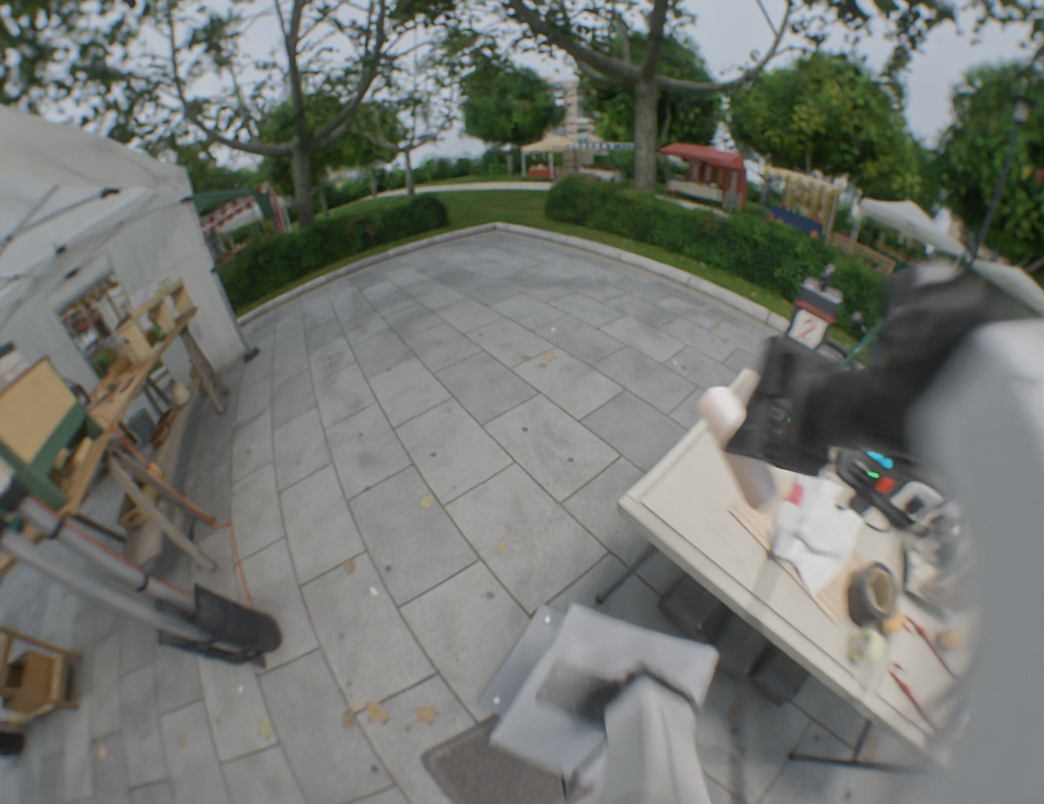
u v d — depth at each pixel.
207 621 0.463
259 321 3.248
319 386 1.989
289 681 0.632
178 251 1.423
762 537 0.414
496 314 2.589
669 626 0.868
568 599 0.996
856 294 1.949
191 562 0.889
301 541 1.121
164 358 1.720
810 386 0.168
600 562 1.099
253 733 0.412
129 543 0.611
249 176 21.356
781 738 0.416
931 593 0.181
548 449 1.531
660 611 0.919
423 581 1.048
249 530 1.113
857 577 0.280
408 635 0.875
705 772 0.412
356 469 1.451
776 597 0.332
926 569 0.205
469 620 0.939
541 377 1.940
